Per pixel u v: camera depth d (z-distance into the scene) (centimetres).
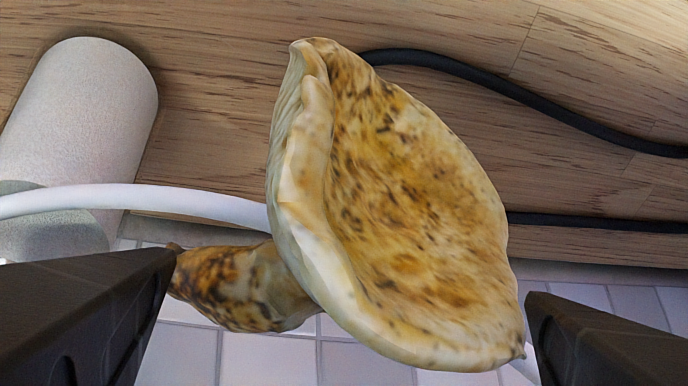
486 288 8.7
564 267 37.0
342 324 6.3
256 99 25.1
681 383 5.1
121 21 21.8
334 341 29.1
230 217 14.6
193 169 27.8
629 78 24.9
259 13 22.1
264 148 27.1
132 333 7.5
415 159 10.9
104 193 14.7
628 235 33.5
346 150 9.6
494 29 23.0
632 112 26.4
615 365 6.1
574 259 34.8
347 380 27.6
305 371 27.4
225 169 27.9
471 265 9.3
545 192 30.2
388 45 23.5
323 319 30.0
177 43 22.8
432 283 8.3
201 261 10.0
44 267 6.8
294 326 10.0
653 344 6.6
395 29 22.9
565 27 23.0
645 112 26.4
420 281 8.2
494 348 7.2
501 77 24.8
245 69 24.0
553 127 27.0
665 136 27.7
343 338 29.5
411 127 11.1
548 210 31.3
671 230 32.5
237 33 22.7
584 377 7.0
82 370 5.5
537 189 30.0
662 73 24.7
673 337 7.0
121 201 14.8
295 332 29.0
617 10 22.3
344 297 6.3
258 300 9.5
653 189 30.6
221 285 9.7
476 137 27.2
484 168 28.7
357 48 23.5
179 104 25.0
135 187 14.8
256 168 28.0
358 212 8.7
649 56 24.0
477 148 27.7
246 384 26.2
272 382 26.6
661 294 36.8
